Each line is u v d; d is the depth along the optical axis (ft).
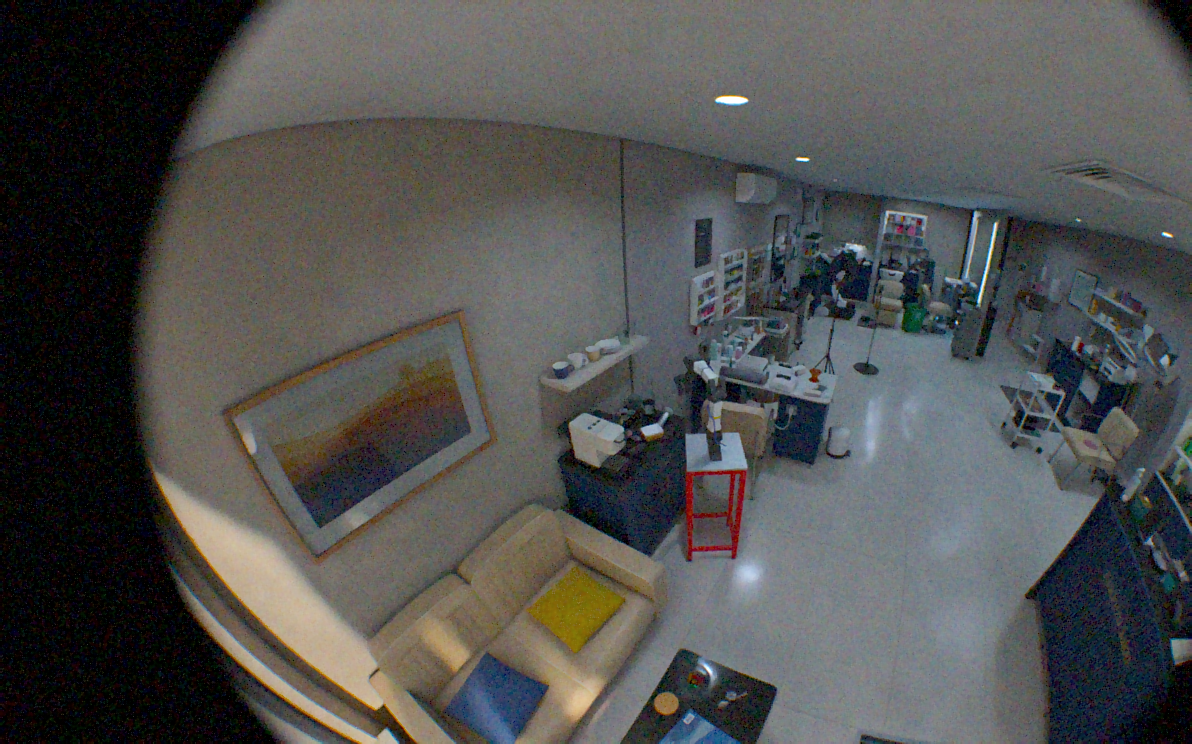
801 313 19.284
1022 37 1.115
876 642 5.685
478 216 4.062
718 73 2.658
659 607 5.722
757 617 6.378
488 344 4.657
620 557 5.611
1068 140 2.398
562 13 1.477
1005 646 4.987
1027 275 20.928
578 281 6.029
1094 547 4.371
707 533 8.358
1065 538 7.097
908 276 25.605
